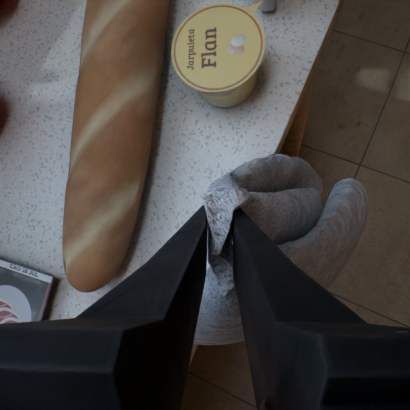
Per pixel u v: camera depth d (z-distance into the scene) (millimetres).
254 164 177
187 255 95
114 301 78
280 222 168
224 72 272
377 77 1052
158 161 323
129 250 316
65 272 292
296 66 314
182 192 315
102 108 288
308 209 217
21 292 314
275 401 78
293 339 62
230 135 315
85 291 283
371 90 1050
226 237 117
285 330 67
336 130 1050
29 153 346
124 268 314
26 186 341
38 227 333
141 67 296
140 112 294
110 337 51
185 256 94
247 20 275
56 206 333
